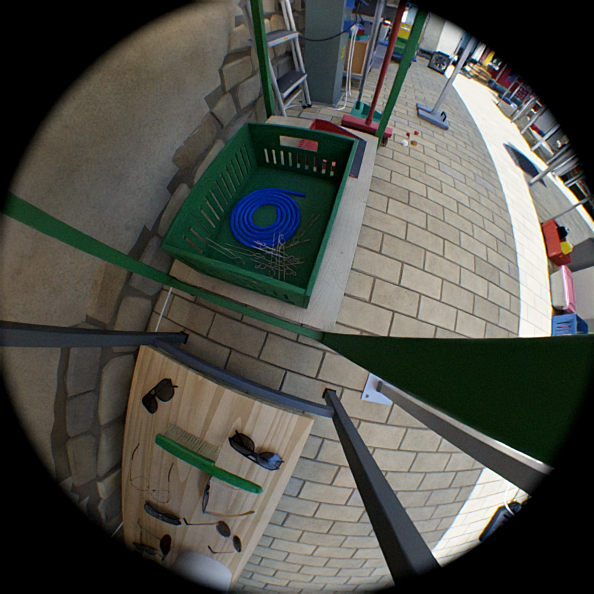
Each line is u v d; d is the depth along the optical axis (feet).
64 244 0.743
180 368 1.268
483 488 1.296
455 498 1.332
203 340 1.924
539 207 2.492
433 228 2.216
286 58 2.066
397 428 1.680
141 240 1.513
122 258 0.950
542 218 2.406
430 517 1.285
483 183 2.496
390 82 3.446
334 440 1.690
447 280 2.060
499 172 2.639
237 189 1.519
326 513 1.424
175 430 1.110
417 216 2.253
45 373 0.651
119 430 1.462
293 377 1.841
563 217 2.510
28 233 0.459
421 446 1.605
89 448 0.972
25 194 0.366
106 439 1.235
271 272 1.424
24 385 0.453
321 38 1.555
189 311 1.992
